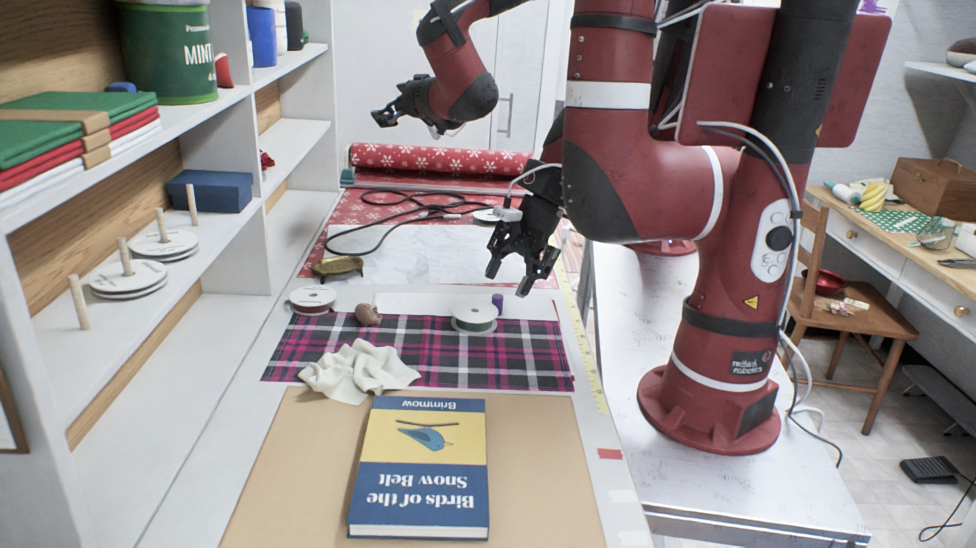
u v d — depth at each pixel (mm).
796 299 2242
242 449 753
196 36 769
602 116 746
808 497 783
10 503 508
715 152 807
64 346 607
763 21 700
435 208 1517
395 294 1131
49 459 489
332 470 733
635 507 715
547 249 1025
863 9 2285
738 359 818
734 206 784
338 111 1834
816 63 679
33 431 476
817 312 2161
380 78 1797
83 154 535
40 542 528
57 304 676
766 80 719
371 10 1716
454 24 1019
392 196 1604
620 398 941
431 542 651
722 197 794
